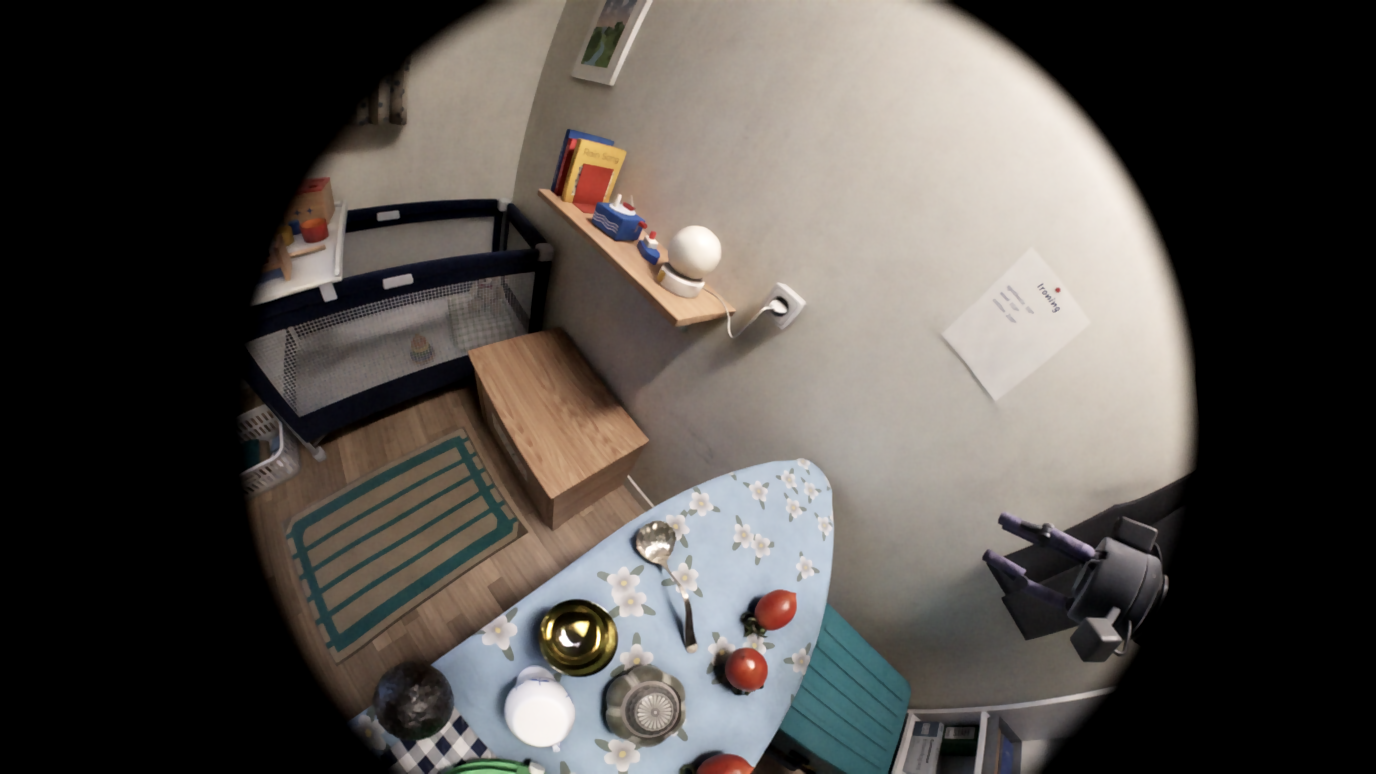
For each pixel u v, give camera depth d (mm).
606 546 360
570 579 311
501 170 932
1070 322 285
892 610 729
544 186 912
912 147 328
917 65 242
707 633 348
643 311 856
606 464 916
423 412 1004
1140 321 199
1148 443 228
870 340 527
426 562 729
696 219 631
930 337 455
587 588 315
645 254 608
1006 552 472
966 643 597
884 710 541
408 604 613
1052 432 358
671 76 472
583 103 639
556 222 948
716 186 566
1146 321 191
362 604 509
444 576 743
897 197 386
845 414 619
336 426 627
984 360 406
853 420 612
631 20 402
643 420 1070
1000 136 235
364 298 505
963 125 261
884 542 671
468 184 868
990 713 558
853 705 526
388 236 722
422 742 118
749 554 458
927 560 609
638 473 1249
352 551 571
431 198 783
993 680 560
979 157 273
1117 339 236
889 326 495
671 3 350
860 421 603
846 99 340
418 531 765
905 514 610
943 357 453
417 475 863
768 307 535
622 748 211
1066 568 335
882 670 625
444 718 120
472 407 1160
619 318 934
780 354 657
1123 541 110
